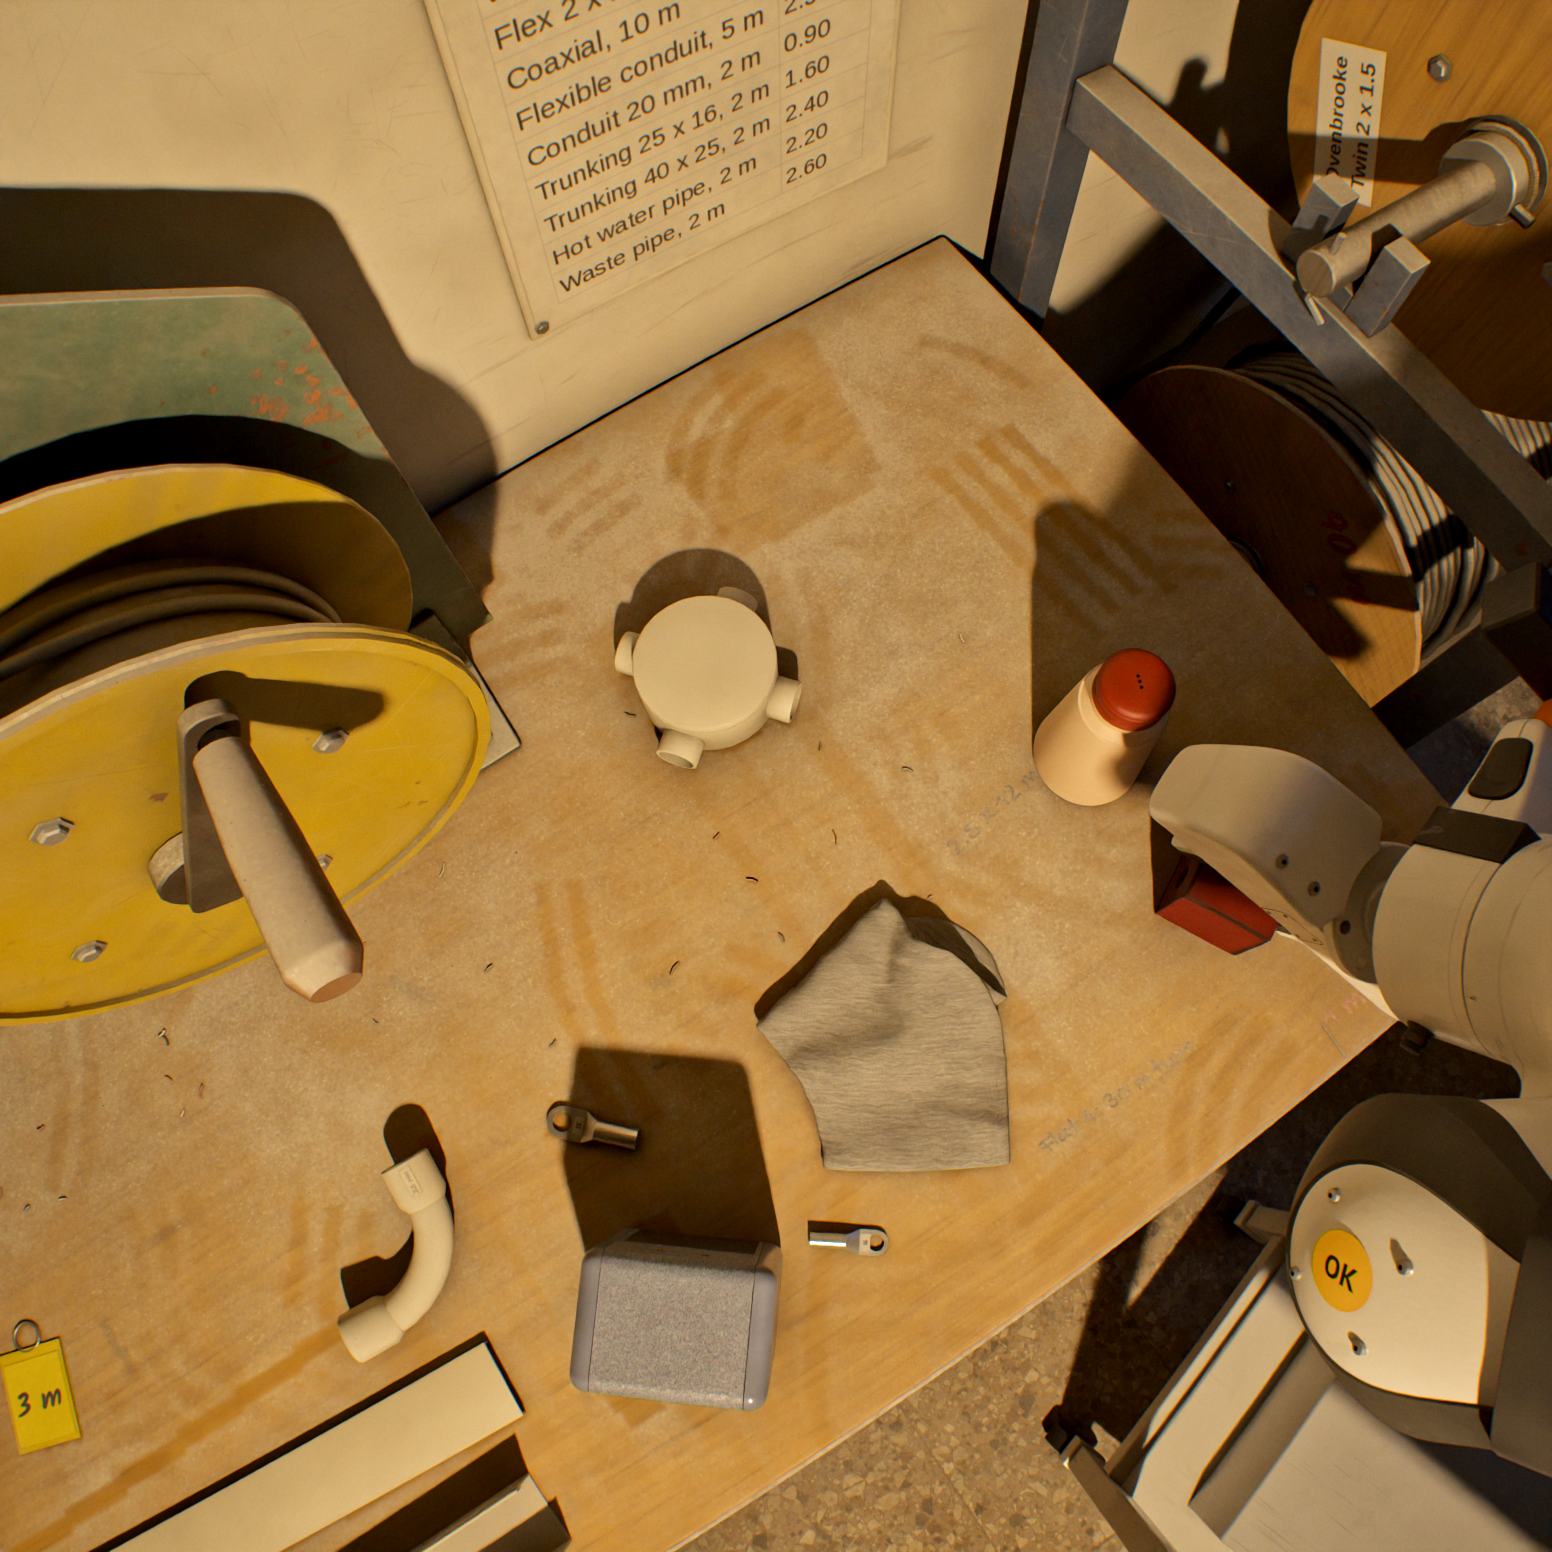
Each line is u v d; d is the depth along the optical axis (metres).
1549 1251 0.240
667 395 0.692
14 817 0.320
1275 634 0.628
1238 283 0.560
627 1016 0.574
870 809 0.604
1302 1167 1.318
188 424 0.375
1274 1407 1.016
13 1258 0.540
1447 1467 0.928
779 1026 0.556
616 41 0.459
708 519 0.663
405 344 0.547
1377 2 0.514
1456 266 0.570
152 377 0.349
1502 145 0.488
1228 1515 0.941
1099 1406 1.242
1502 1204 0.259
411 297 0.523
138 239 0.410
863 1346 0.519
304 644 0.336
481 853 0.603
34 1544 0.494
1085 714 0.529
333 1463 0.501
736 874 0.595
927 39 0.567
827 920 0.586
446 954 0.587
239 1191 0.550
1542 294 0.532
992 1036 0.558
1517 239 0.527
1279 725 0.611
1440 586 0.888
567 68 0.458
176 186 0.401
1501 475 0.485
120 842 0.367
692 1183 0.546
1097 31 0.547
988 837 0.597
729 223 0.604
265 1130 0.560
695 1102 0.559
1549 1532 0.903
